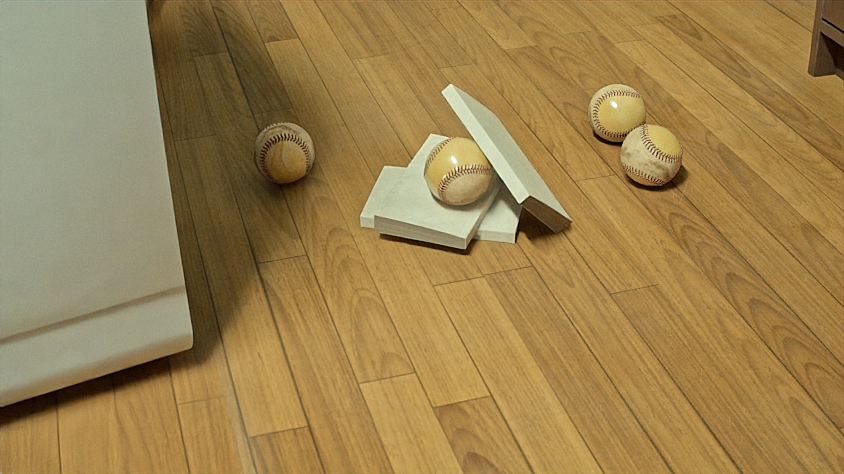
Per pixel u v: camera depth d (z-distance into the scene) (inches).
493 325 45.49
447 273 48.65
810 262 48.67
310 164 54.52
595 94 57.72
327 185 55.18
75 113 35.66
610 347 44.09
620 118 56.53
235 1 76.81
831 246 49.70
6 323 37.82
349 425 40.63
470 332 45.13
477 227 50.38
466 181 48.91
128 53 35.62
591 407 41.14
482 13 73.73
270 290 47.84
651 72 65.61
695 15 73.22
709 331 44.75
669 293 47.02
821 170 55.57
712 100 62.40
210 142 59.27
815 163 56.18
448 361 43.62
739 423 40.08
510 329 45.24
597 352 43.85
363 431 40.35
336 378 42.89
